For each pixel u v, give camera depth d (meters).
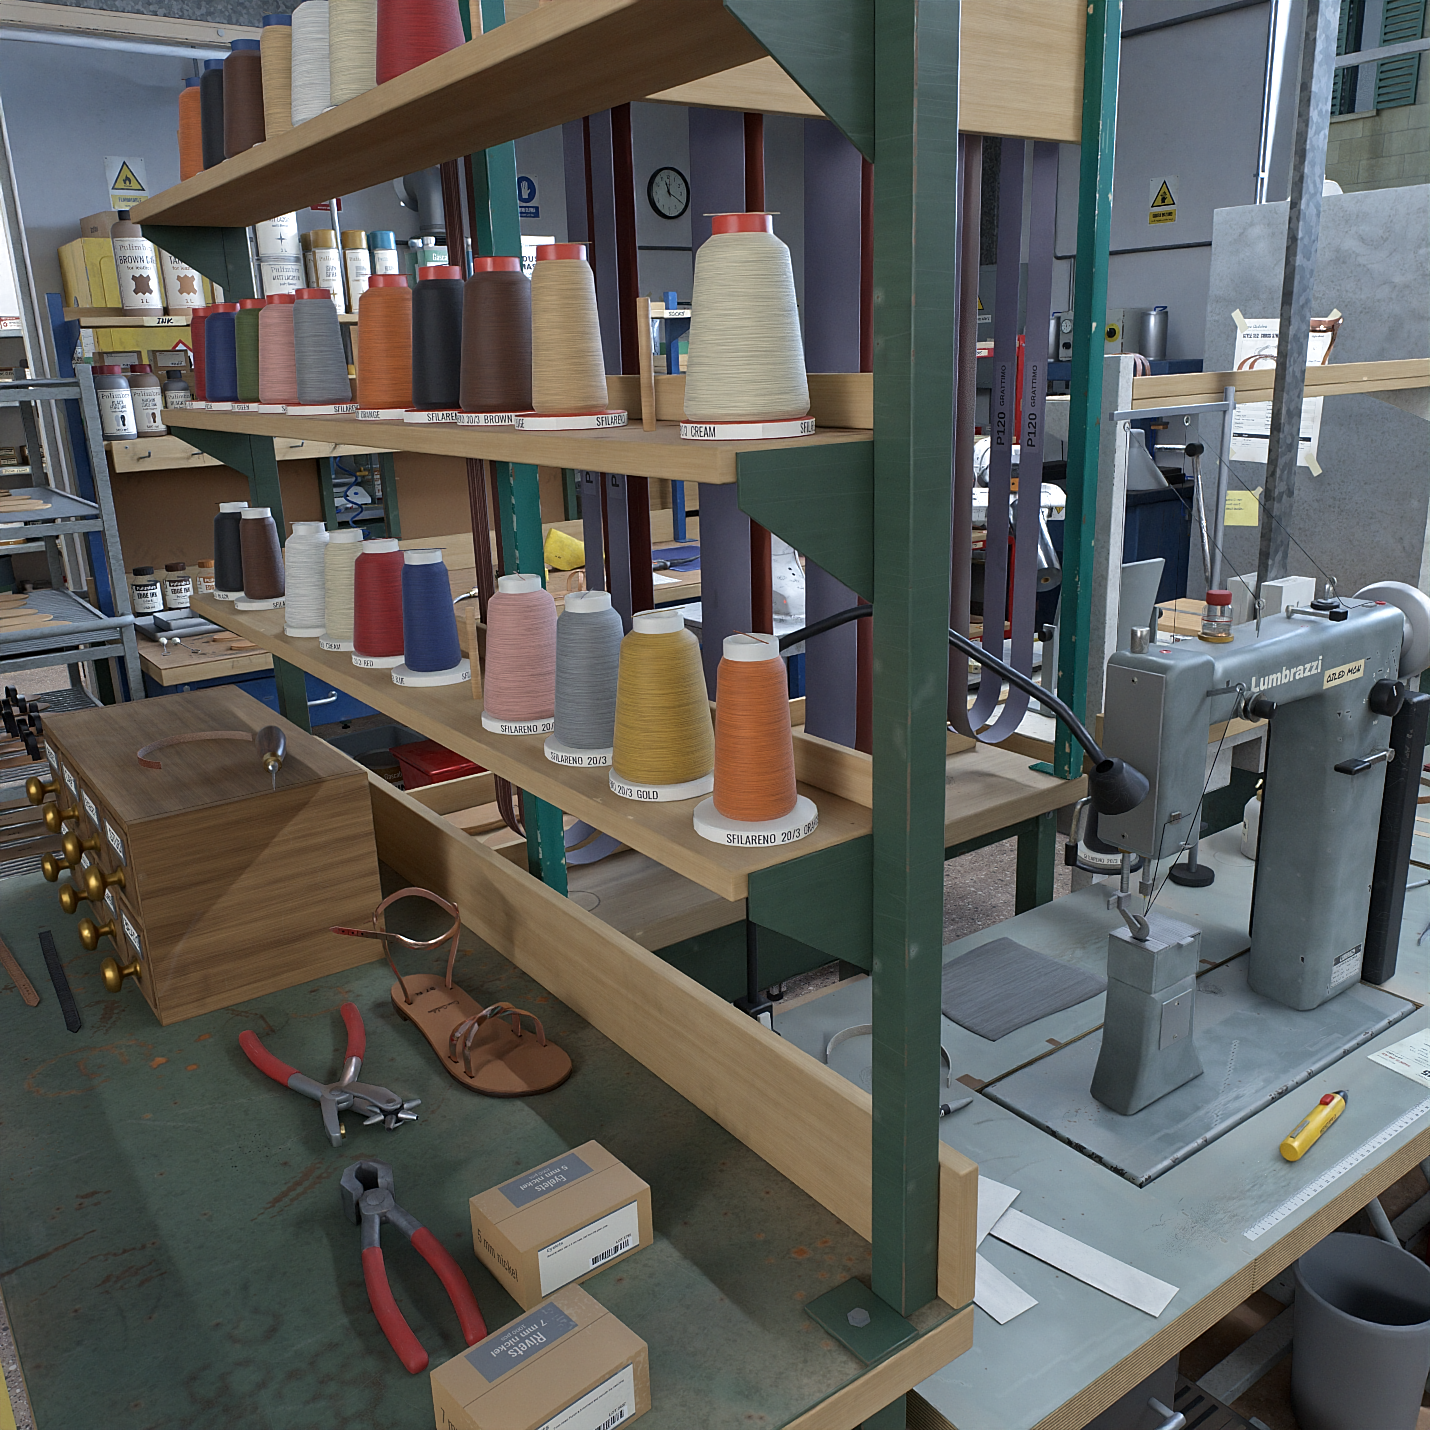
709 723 0.784
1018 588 1.784
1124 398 1.710
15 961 1.297
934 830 0.703
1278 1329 1.829
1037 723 1.988
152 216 1.342
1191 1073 1.254
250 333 1.270
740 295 0.628
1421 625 1.341
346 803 1.222
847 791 0.757
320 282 3.093
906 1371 0.769
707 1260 0.840
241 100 1.139
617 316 1.283
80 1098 1.052
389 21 0.858
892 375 0.634
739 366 0.633
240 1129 1.002
